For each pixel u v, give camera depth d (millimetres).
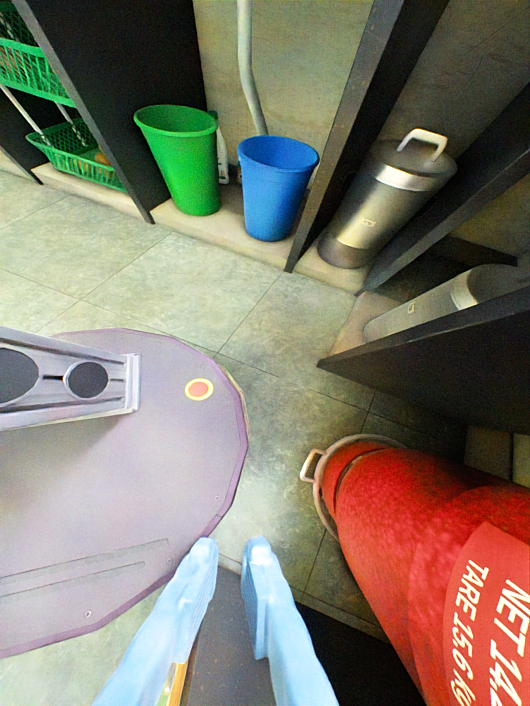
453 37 434
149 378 308
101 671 339
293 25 493
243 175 542
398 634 181
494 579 146
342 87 555
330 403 568
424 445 546
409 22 273
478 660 129
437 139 398
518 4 382
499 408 366
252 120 697
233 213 788
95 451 263
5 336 146
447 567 168
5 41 434
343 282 713
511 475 445
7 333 148
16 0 336
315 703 65
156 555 228
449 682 137
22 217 747
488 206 678
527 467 434
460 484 231
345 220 555
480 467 496
